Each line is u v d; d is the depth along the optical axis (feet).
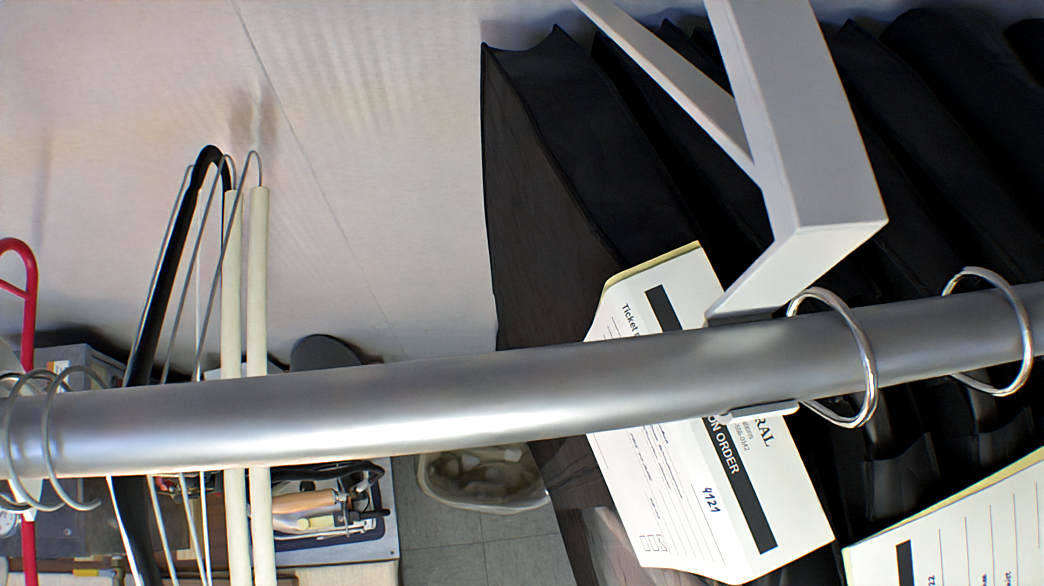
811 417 1.113
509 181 1.664
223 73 1.589
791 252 0.508
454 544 6.676
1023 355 0.651
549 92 1.313
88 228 2.229
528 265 1.782
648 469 1.154
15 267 2.422
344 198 2.329
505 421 0.615
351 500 3.783
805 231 0.467
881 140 1.221
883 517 0.929
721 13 0.541
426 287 3.311
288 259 2.766
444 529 6.720
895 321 0.650
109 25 1.340
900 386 1.031
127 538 0.896
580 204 1.132
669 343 0.641
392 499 4.070
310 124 1.871
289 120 1.841
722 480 0.902
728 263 1.191
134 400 0.603
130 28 1.366
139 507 0.887
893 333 0.643
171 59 1.498
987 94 1.308
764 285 0.586
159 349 3.755
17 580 3.732
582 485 2.091
